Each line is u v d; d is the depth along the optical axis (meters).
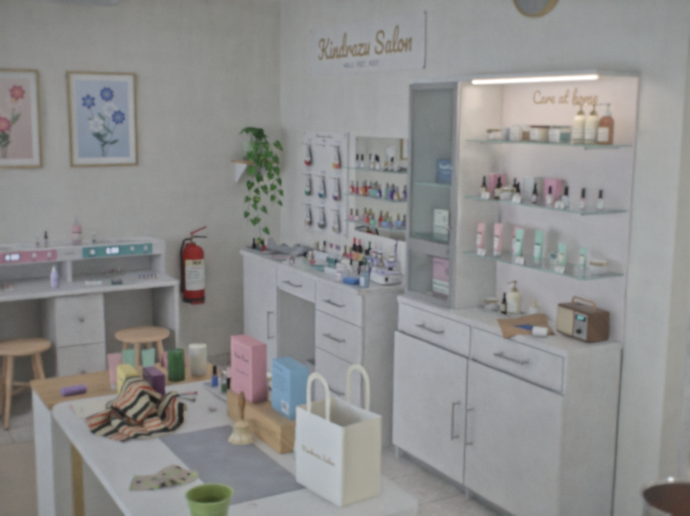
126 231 5.723
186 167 5.868
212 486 2.160
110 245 5.409
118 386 3.130
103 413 2.824
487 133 3.996
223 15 5.849
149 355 3.332
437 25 4.515
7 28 5.187
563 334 3.684
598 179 3.621
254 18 5.963
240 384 2.890
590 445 3.568
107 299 5.682
